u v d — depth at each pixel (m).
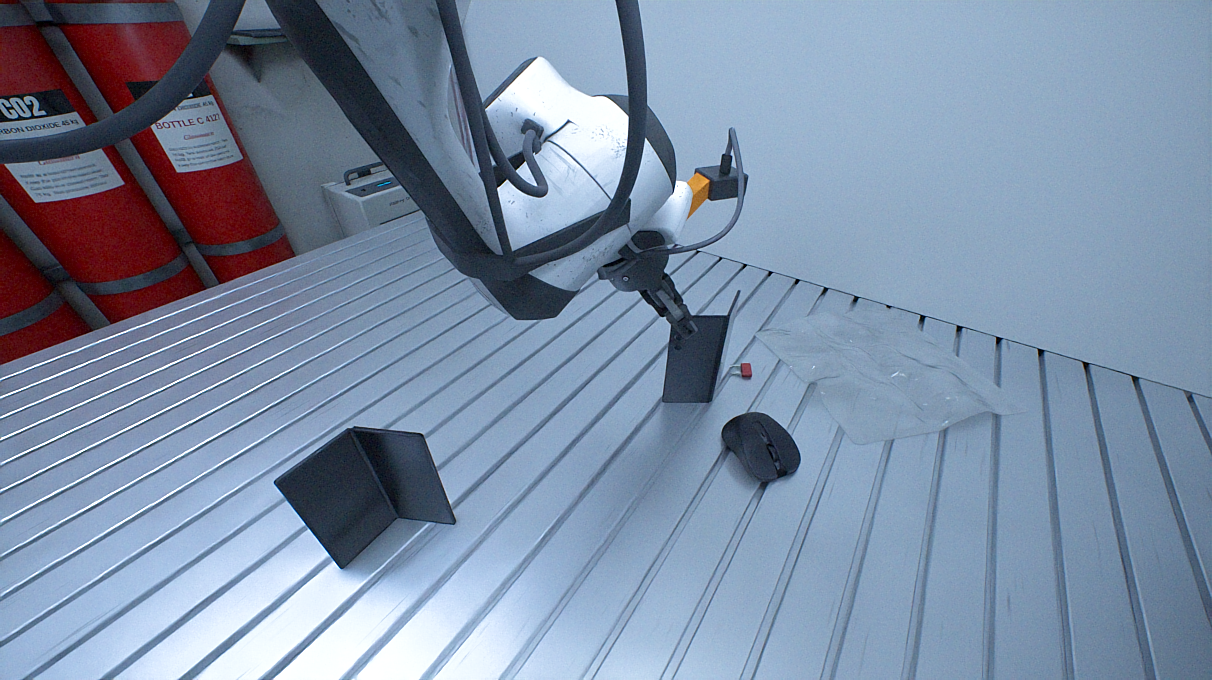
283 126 1.765
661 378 0.713
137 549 0.497
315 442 0.622
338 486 0.437
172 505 0.539
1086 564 0.481
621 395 0.700
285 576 0.473
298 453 0.607
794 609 0.446
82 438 0.621
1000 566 0.479
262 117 1.702
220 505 0.539
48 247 1.261
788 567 0.490
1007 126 0.656
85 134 0.124
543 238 0.281
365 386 0.701
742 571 0.475
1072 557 0.487
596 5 0.916
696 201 0.465
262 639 0.427
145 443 0.613
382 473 0.469
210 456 0.596
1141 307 0.670
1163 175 0.594
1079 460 0.587
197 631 0.433
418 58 0.178
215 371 0.729
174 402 0.675
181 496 0.549
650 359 0.751
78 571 0.478
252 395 0.686
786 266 0.958
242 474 0.573
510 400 0.675
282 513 0.530
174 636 0.430
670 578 0.470
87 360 0.752
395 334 0.807
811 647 0.420
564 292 0.326
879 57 0.700
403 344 0.784
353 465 0.444
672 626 0.434
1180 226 0.608
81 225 1.233
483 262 0.275
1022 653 0.417
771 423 0.589
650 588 0.462
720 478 0.566
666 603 0.451
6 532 0.513
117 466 0.584
